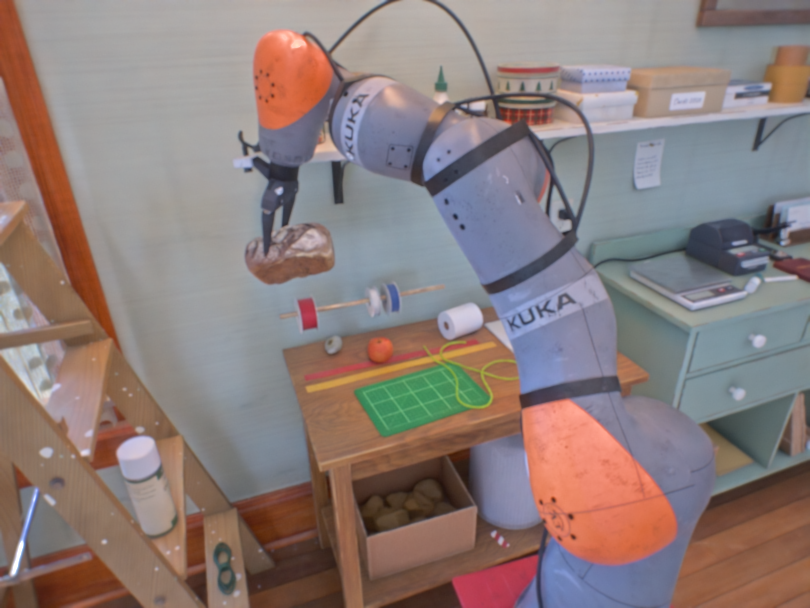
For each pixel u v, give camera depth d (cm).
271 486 165.5
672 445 60.6
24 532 92.2
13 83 100.3
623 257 169.2
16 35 97.5
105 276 122.5
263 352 144.9
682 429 62.6
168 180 118.6
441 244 149.8
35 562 146.8
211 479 142.6
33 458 79.2
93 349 110.4
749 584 158.1
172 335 134.0
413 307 155.5
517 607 86.2
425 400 121.9
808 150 184.7
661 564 68.7
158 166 116.7
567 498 59.2
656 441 60.3
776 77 151.2
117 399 121.2
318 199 132.2
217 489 143.9
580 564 72.2
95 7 101.3
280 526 171.2
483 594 91.5
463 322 142.2
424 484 161.6
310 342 148.6
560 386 62.0
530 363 66.1
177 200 121.0
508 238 63.9
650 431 61.2
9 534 128.1
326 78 88.2
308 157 95.6
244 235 129.6
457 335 142.9
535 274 64.3
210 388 143.9
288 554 170.7
